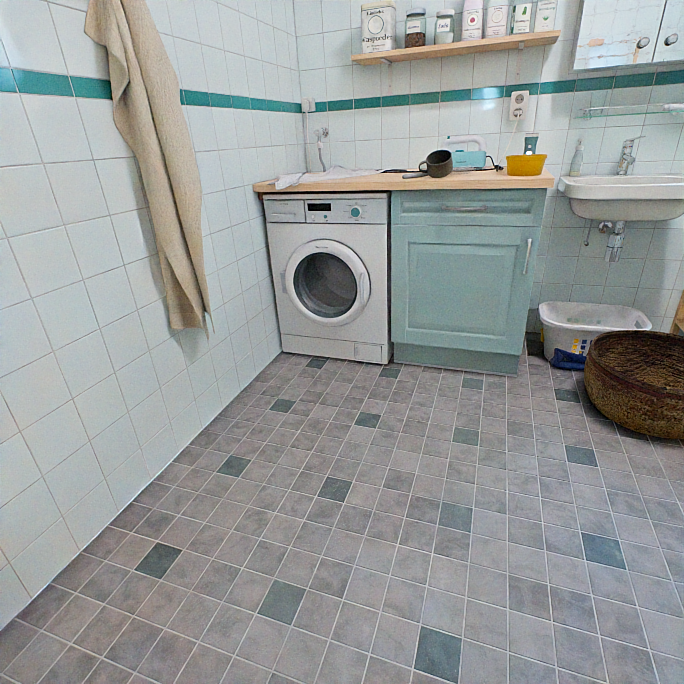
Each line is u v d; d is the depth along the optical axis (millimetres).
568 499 1322
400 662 938
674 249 2009
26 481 1069
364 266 1925
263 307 2118
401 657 947
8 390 1005
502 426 1663
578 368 1997
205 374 1724
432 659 940
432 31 1949
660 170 1895
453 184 1620
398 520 1284
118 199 1241
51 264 1072
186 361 1604
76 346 1162
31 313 1037
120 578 1158
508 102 1972
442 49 1801
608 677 893
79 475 1213
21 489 1059
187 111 1473
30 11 965
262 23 1852
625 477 1392
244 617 1045
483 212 1669
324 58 2148
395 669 927
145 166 1243
